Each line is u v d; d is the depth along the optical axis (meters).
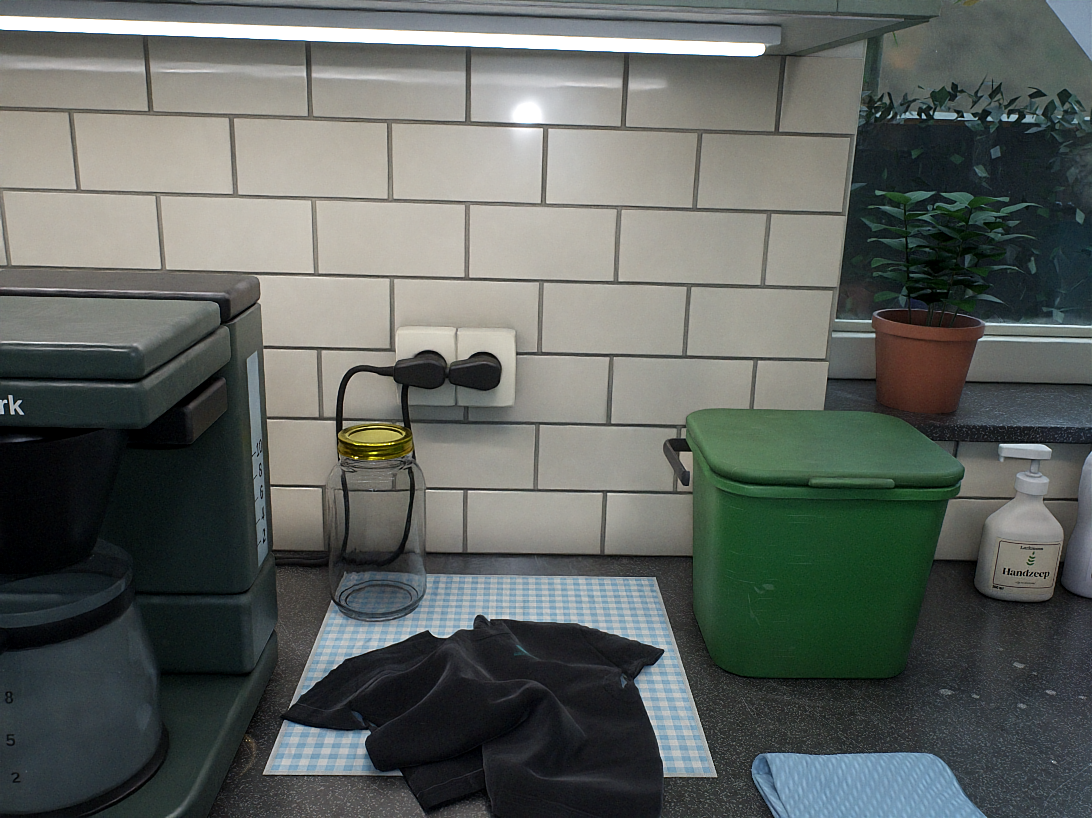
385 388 1.031
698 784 0.714
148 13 0.686
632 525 1.084
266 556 0.793
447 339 0.994
